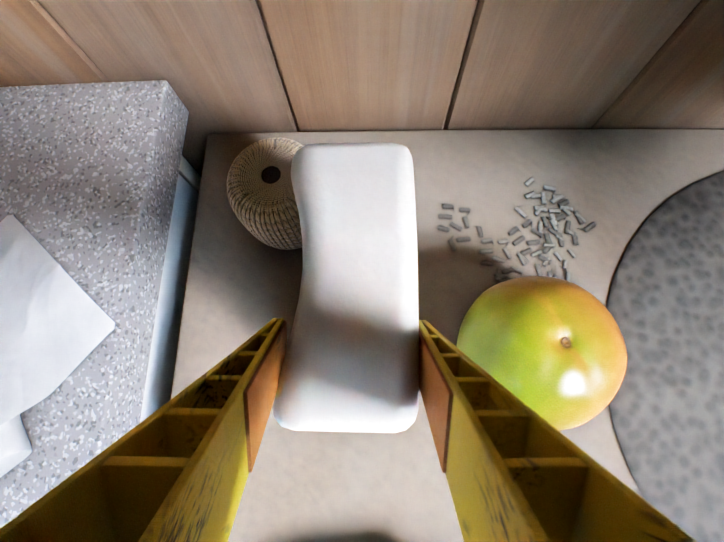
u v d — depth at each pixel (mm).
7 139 290
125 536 65
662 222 320
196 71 294
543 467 64
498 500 61
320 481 278
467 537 77
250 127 362
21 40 264
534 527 51
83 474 59
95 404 232
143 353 270
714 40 259
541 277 245
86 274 256
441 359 107
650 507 54
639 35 257
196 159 417
